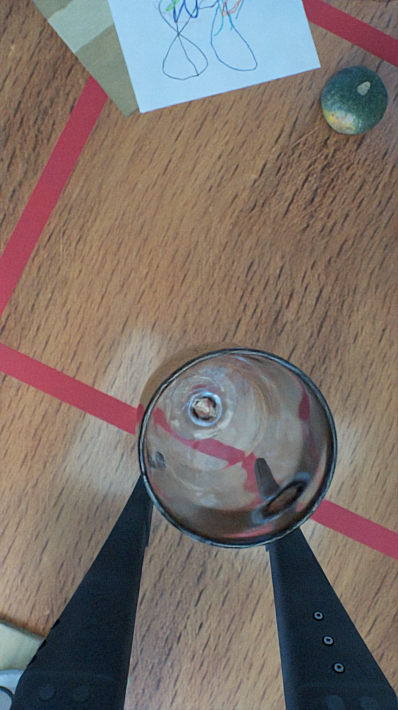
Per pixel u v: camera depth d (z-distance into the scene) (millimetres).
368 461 685
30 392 659
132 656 672
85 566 667
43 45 652
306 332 678
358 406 683
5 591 662
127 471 668
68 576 666
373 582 689
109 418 665
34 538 662
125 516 213
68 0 649
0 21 649
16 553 662
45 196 655
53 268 658
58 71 654
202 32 659
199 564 675
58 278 658
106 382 664
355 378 682
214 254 669
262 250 673
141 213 663
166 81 657
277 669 684
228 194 669
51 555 664
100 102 657
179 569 674
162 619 674
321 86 673
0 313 655
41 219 656
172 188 665
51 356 660
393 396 686
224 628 679
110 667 155
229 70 664
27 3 650
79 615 169
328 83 640
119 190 661
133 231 663
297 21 668
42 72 653
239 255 671
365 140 678
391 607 691
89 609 172
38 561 663
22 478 660
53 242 657
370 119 636
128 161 661
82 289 660
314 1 670
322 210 676
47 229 657
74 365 662
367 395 684
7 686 642
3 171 652
